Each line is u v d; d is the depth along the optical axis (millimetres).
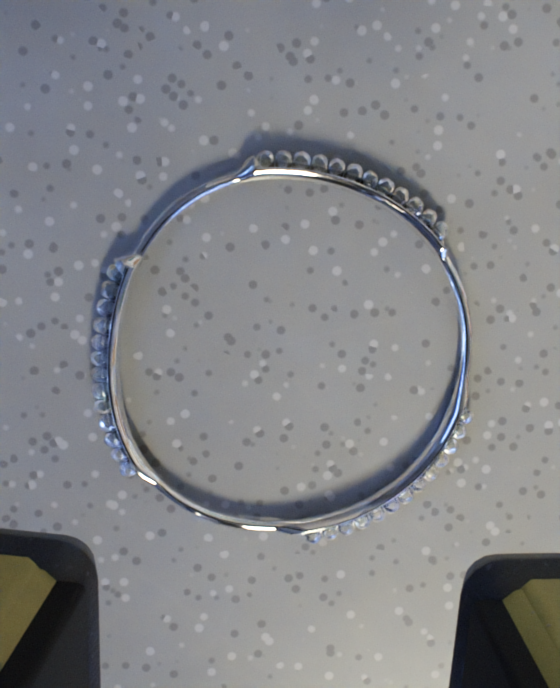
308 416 180
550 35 172
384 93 171
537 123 174
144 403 177
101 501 179
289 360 178
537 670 75
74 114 168
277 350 177
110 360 170
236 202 172
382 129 172
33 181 169
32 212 170
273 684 187
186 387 177
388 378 180
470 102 173
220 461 180
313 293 176
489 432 183
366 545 184
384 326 178
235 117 170
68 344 174
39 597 81
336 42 169
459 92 172
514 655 77
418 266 177
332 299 176
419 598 187
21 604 79
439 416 182
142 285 173
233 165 171
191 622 184
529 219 177
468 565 187
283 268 175
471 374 181
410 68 171
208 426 178
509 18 171
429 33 170
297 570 184
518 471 185
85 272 172
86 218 171
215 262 174
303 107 171
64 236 171
